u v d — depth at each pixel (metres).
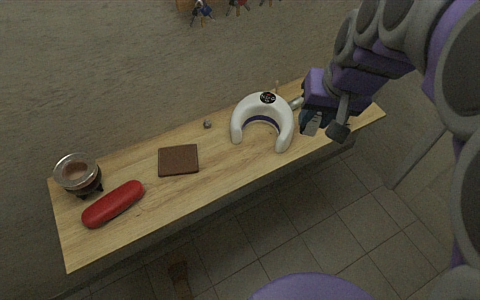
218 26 0.795
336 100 0.466
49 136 0.780
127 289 1.508
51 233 1.075
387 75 0.391
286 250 1.640
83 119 0.794
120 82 0.769
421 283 1.575
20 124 0.717
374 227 1.732
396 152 1.704
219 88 0.967
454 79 0.162
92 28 0.641
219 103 1.020
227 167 0.918
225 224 1.708
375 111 1.068
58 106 0.732
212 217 1.685
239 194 1.670
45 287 1.326
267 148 0.962
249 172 0.911
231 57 0.896
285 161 0.938
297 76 1.137
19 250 1.056
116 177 0.887
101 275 1.500
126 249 1.455
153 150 0.943
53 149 0.816
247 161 0.932
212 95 0.974
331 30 1.043
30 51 0.614
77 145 0.847
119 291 1.502
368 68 0.384
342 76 0.403
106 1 0.617
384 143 1.759
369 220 1.754
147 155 0.932
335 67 0.427
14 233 0.981
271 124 1.006
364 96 0.474
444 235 1.640
